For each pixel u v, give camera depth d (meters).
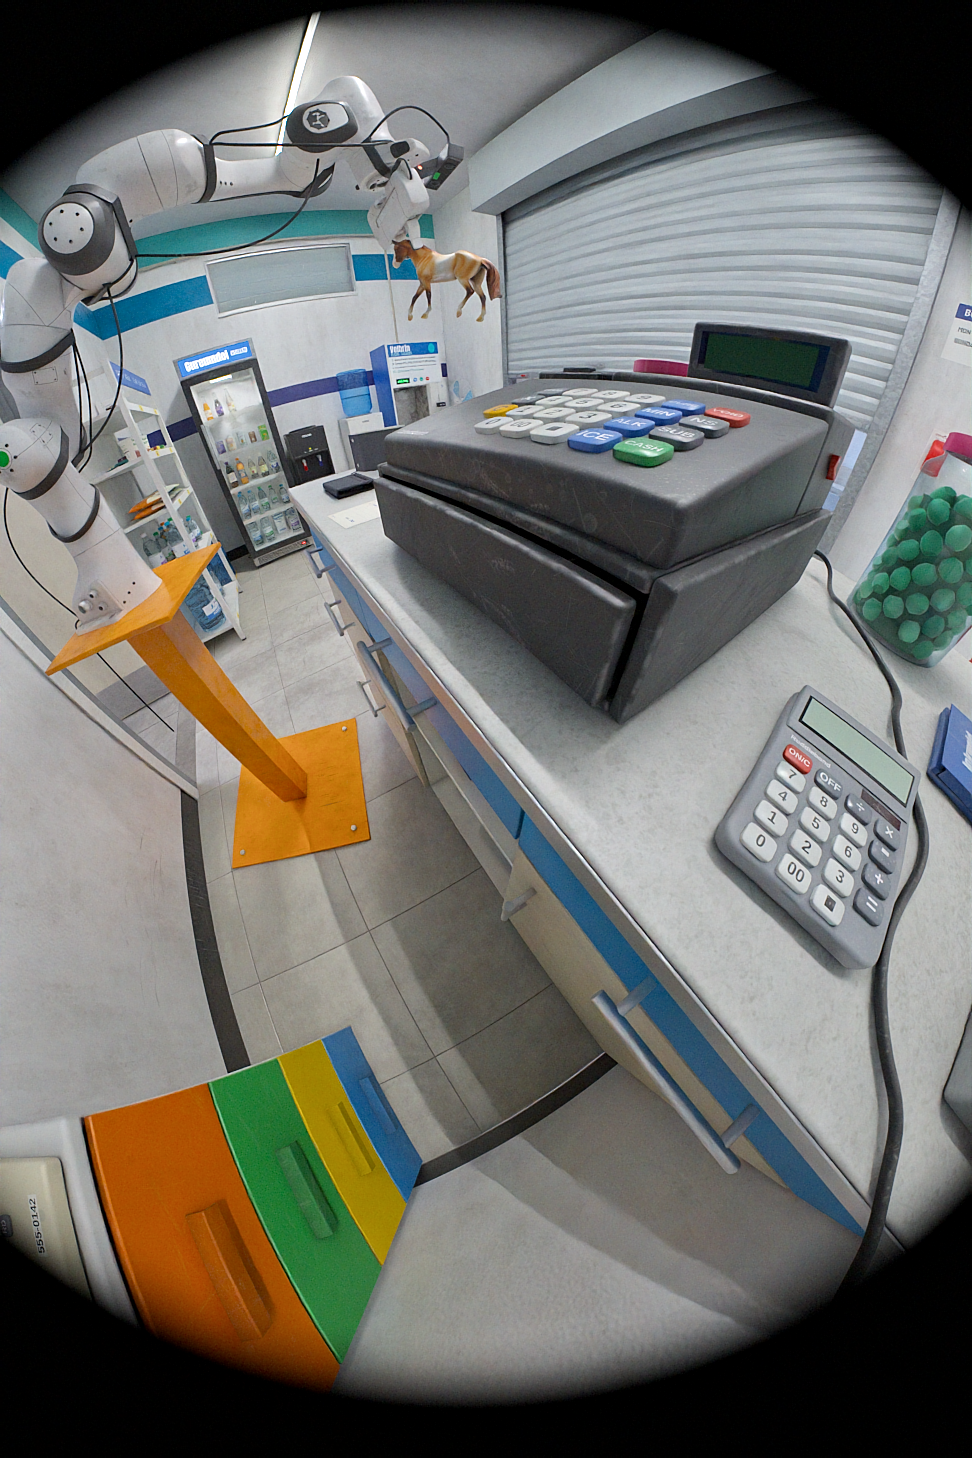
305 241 1.302
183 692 0.685
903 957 0.076
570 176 0.732
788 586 0.251
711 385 0.169
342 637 1.783
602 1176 0.237
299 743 1.321
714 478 0.106
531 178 0.748
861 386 0.572
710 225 0.565
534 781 0.170
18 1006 0.212
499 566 0.191
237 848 1.029
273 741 1.007
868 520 0.839
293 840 1.050
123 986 0.431
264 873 0.984
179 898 0.780
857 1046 0.061
